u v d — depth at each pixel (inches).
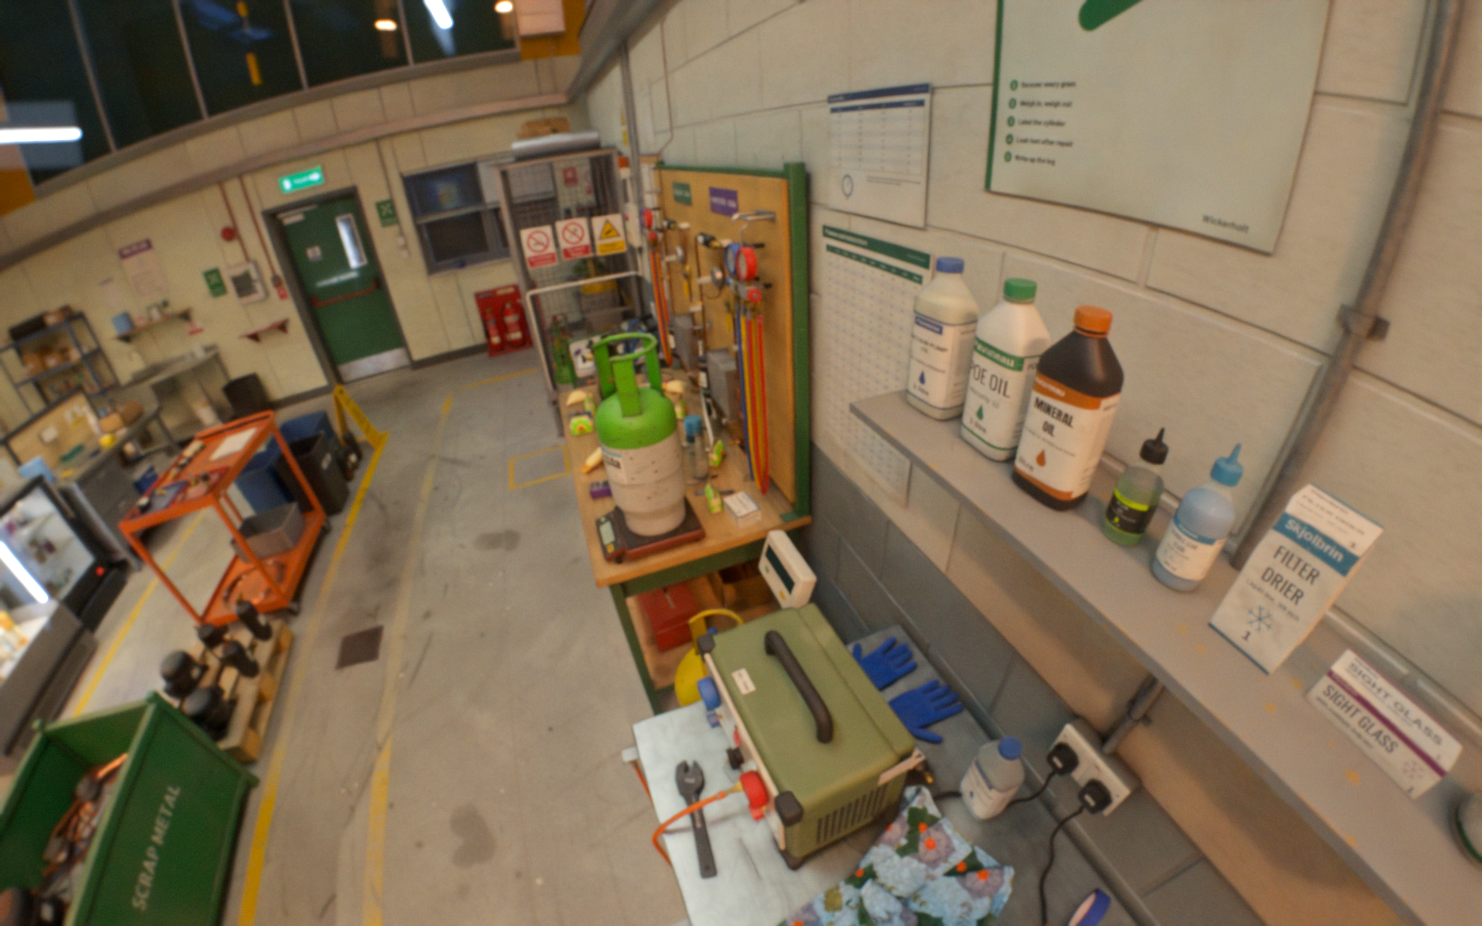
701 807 38.01
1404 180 10.04
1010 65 23.05
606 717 81.21
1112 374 19.50
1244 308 17.09
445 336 220.48
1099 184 21.23
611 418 54.30
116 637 91.14
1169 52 15.85
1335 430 14.88
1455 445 11.02
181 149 136.36
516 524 124.16
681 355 88.69
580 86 149.24
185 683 73.08
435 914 54.95
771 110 48.79
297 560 105.99
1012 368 23.90
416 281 203.46
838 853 34.90
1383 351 12.66
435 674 88.00
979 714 43.10
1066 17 19.15
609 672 88.56
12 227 112.66
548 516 126.21
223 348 179.07
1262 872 19.38
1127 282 21.95
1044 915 29.16
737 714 34.42
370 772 71.32
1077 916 28.68
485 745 76.62
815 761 31.00
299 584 108.00
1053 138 22.56
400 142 173.23
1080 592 19.24
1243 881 20.44
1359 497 14.44
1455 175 9.02
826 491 62.58
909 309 38.14
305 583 108.28
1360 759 11.65
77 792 44.59
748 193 52.62
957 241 31.67
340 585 107.68
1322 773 11.69
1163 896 25.89
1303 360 15.43
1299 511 13.53
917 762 38.70
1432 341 11.08
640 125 99.95
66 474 95.63
